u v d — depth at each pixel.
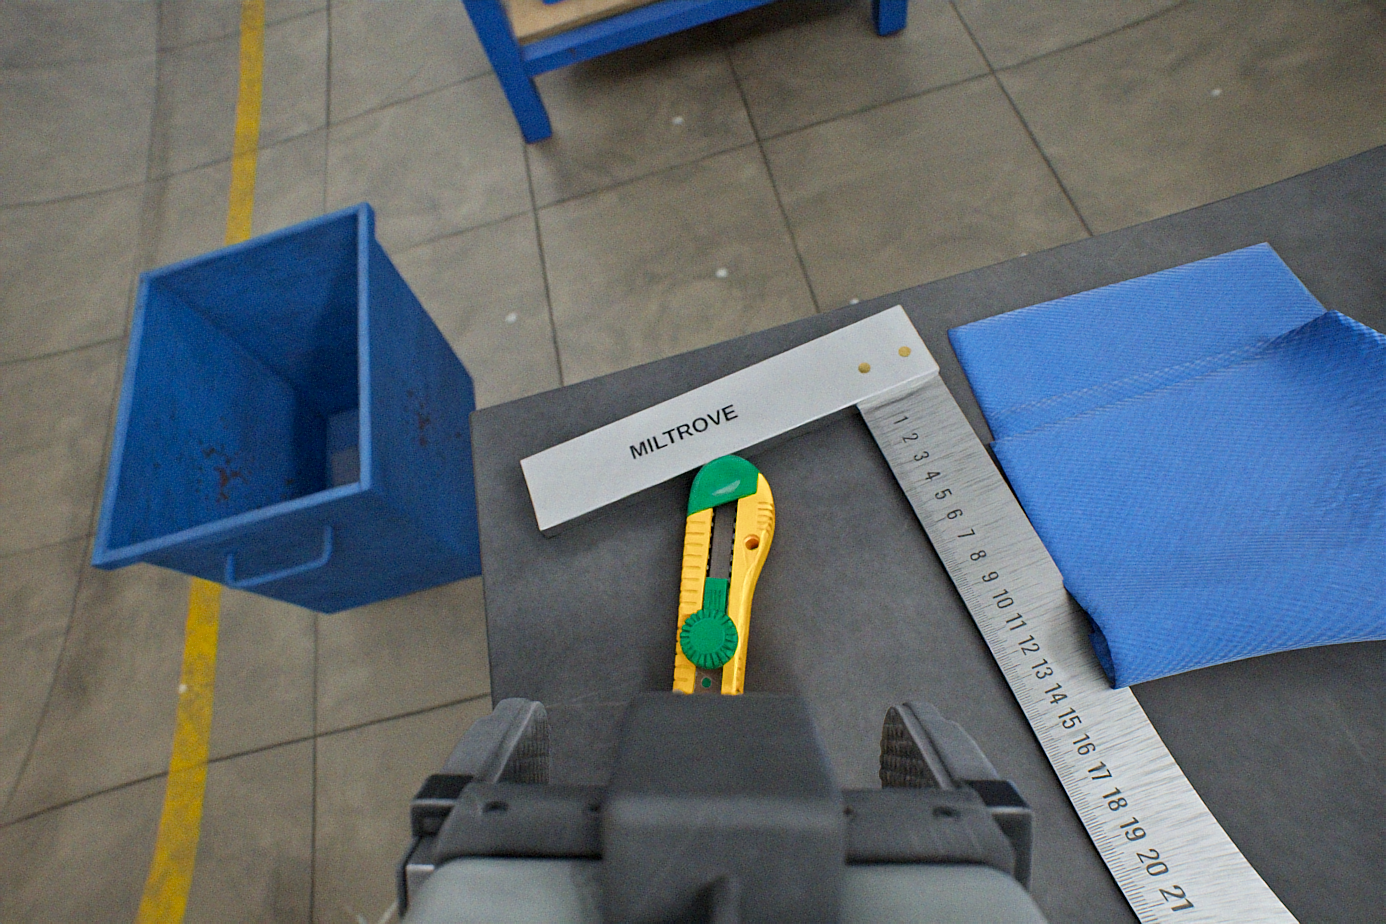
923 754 0.164
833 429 0.355
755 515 0.327
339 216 1.058
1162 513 0.306
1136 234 0.367
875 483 0.340
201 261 1.077
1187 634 0.273
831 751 0.298
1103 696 0.284
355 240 1.096
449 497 1.128
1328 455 0.301
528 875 0.114
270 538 0.945
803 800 0.097
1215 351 0.333
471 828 0.127
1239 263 0.348
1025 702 0.288
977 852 0.119
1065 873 0.266
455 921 0.104
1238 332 0.334
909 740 0.175
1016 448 0.330
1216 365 0.328
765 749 0.109
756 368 0.363
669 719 0.119
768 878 0.096
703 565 0.322
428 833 0.144
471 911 0.106
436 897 0.109
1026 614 0.301
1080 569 0.304
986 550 0.314
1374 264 0.339
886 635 0.312
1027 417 0.336
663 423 0.360
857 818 0.129
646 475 0.351
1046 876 0.267
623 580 0.344
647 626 0.333
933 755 0.164
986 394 0.346
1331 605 0.267
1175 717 0.280
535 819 0.129
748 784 0.100
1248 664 0.283
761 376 0.360
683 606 0.316
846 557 0.329
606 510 0.355
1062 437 0.327
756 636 0.322
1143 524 0.306
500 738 0.171
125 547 0.890
